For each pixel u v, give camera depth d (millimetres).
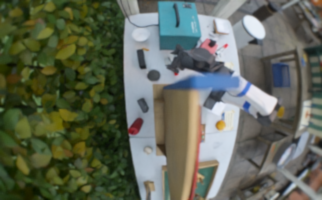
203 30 619
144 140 707
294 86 1370
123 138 896
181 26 421
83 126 461
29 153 135
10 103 191
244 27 762
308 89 630
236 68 647
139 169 739
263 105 263
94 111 483
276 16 1164
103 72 601
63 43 276
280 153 992
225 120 689
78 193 261
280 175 1703
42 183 122
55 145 208
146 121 692
